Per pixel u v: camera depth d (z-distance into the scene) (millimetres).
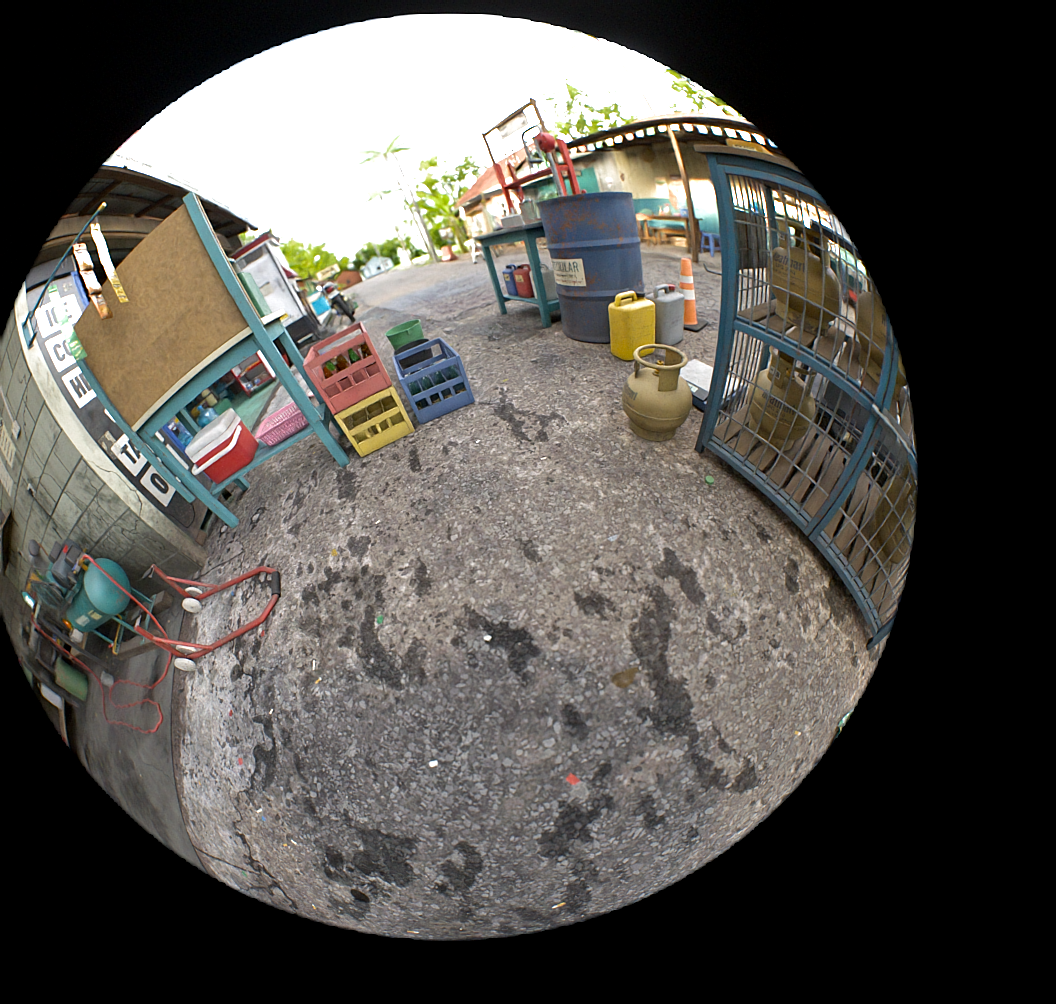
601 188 4705
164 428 1363
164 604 1076
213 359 885
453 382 1346
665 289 1135
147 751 456
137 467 1059
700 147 187
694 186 2582
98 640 1100
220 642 821
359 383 1194
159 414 918
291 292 3535
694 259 2676
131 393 781
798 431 471
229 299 783
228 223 2480
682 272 1196
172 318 717
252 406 3337
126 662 877
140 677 786
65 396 577
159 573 861
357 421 1508
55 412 483
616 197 887
